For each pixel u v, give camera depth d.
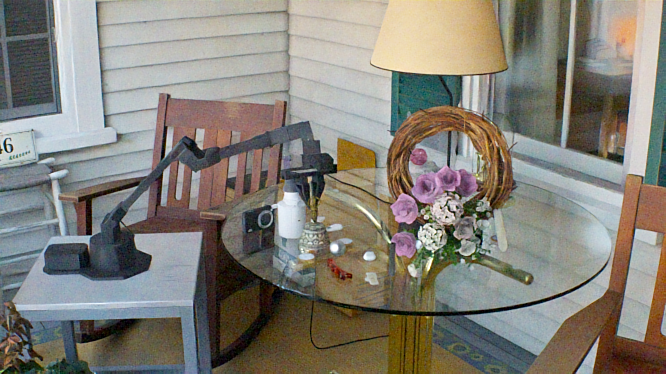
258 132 3.174
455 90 2.991
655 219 1.972
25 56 3.314
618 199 2.519
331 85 3.791
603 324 1.867
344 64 3.669
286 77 4.110
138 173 3.763
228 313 3.297
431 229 1.910
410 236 1.940
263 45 3.972
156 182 3.292
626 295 2.552
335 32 3.692
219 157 2.019
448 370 2.865
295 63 4.045
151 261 2.151
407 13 1.932
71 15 3.333
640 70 2.354
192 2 3.684
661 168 2.294
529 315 2.971
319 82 3.899
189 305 1.929
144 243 2.277
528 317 2.976
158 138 3.292
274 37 4.003
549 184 2.756
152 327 3.167
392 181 2.134
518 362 2.922
